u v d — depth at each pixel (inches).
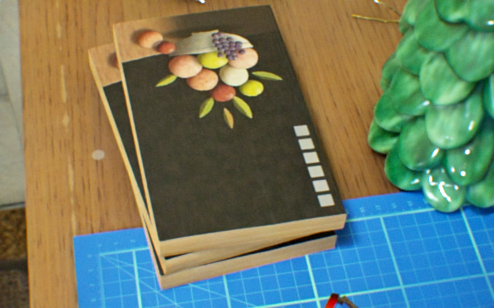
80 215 24.63
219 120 23.89
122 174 25.42
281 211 22.24
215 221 21.94
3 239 61.98
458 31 21.51
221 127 23.75
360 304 22.98
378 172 25.45
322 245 23.62
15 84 55.36
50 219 24.56
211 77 24.80
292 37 28.43
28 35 28.50
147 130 23.61
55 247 24.05
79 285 23.29
